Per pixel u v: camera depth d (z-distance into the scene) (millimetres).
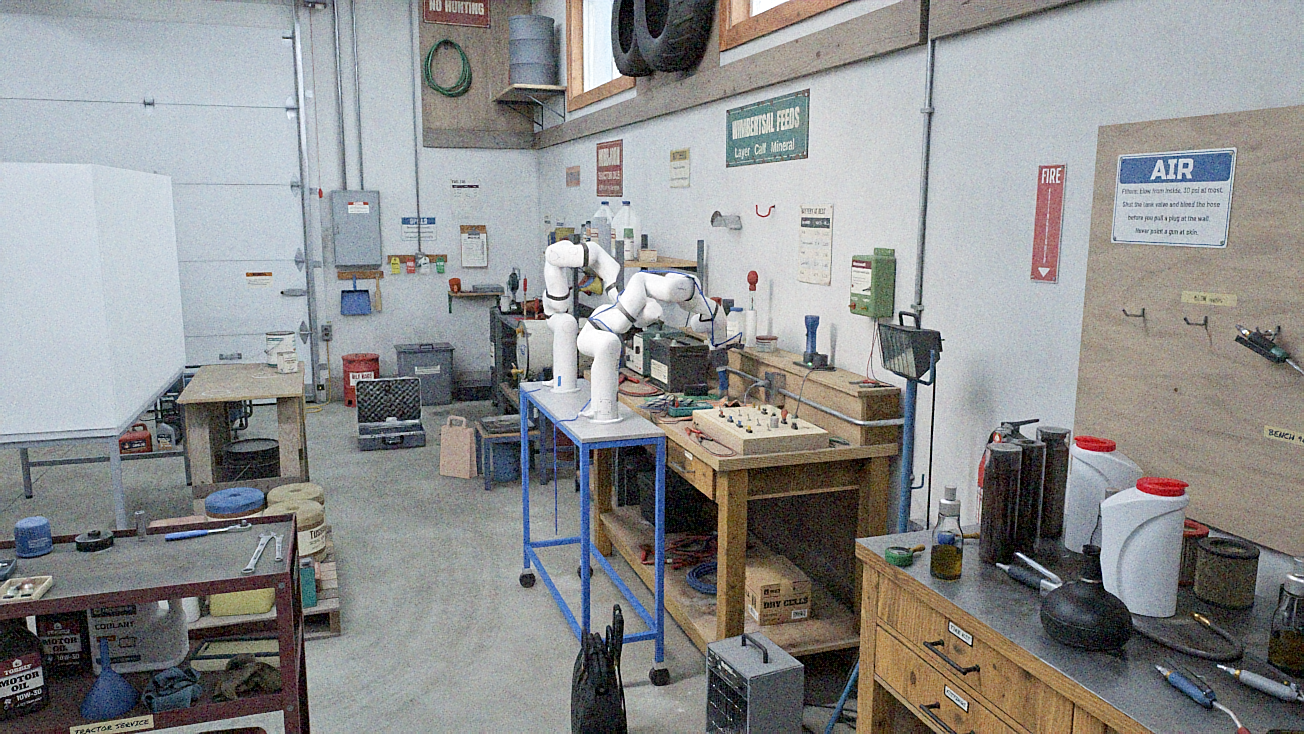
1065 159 2309
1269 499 1822
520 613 3826
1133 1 2091
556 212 7666
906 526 2678
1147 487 1725
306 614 3560
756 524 4162
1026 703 1652
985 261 2614
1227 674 1533
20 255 3662
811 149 3531
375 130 7737
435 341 8177
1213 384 1926
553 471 5873
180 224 7331
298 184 7526
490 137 8008
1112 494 1878
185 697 2106
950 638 1855
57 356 3759
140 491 5431
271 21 7348
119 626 2255
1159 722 1389
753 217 4052
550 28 7113
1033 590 1866
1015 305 2507
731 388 3924
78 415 3817
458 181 8016
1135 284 2102
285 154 7491
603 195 6285
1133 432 2128
